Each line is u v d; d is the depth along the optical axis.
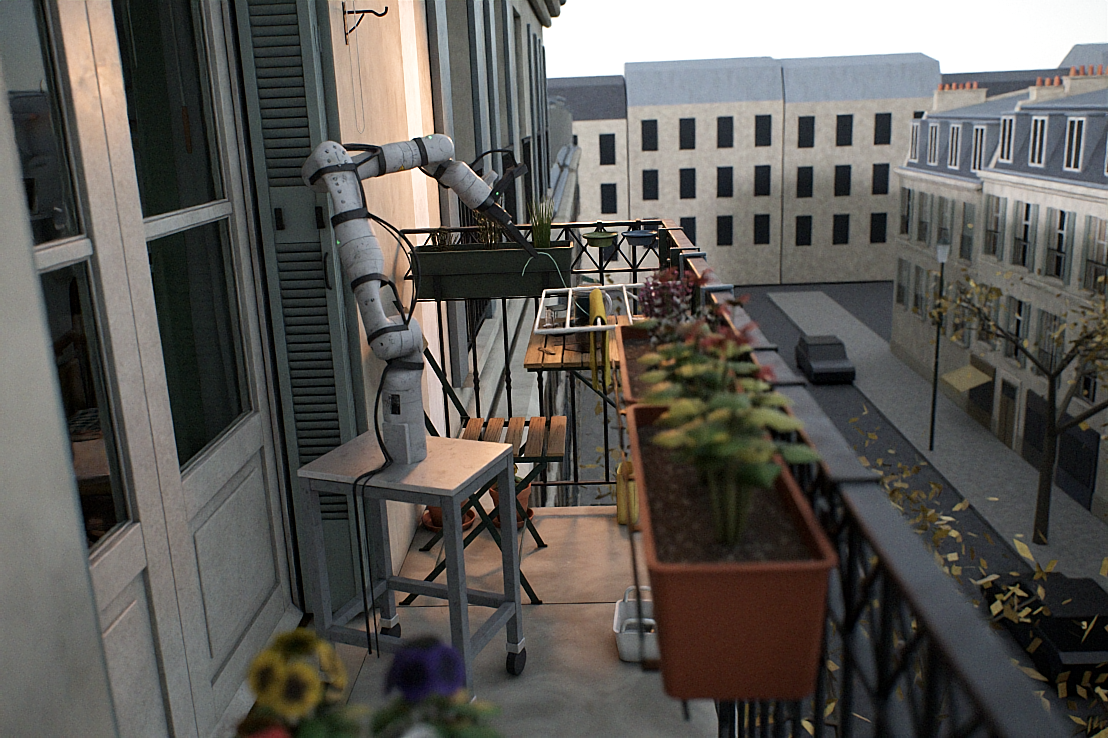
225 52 2.352
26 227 1.130
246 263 2.451
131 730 1.796
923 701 0.742
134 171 1.865
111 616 1.752
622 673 2.416
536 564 3.015
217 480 2.225
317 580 2.248
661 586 0.902
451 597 2.107
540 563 3.020
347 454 2.274
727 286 1.919
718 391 1.243
